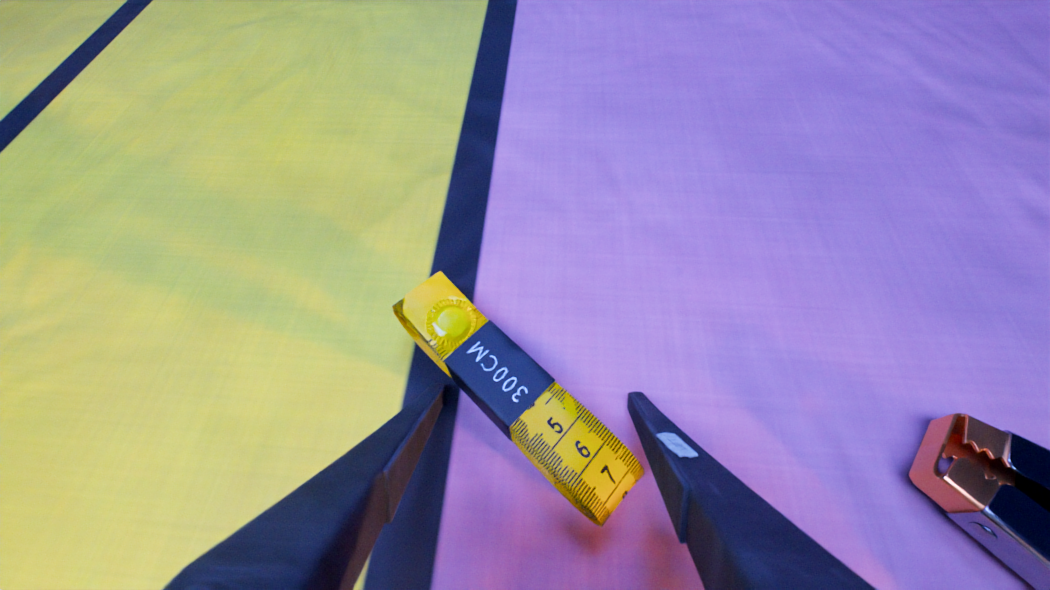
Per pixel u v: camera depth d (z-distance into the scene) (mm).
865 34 255
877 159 203
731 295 169
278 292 179
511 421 127
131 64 274
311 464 143
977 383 147
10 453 149
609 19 276
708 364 155
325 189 209
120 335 172
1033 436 138
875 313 162
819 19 266
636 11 280
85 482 143
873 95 227
